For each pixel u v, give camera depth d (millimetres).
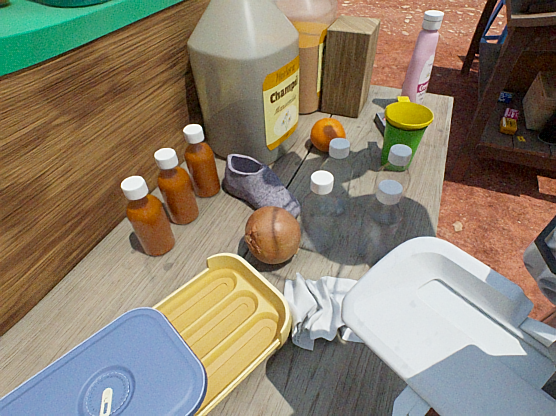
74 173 405
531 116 1594
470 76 2583
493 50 2320
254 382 336
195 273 430
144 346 318
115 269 439
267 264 437
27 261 378
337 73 646
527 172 1749
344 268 430
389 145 536
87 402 286
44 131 358
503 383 158
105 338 325
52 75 350
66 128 380
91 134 413
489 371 161
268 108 511
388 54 2932
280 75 499
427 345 174
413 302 186
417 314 182
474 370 163
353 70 630
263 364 348
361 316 191
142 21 438
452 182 1706
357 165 582
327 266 432
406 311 185
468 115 2169
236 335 361
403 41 3152
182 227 488
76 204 419
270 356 354
